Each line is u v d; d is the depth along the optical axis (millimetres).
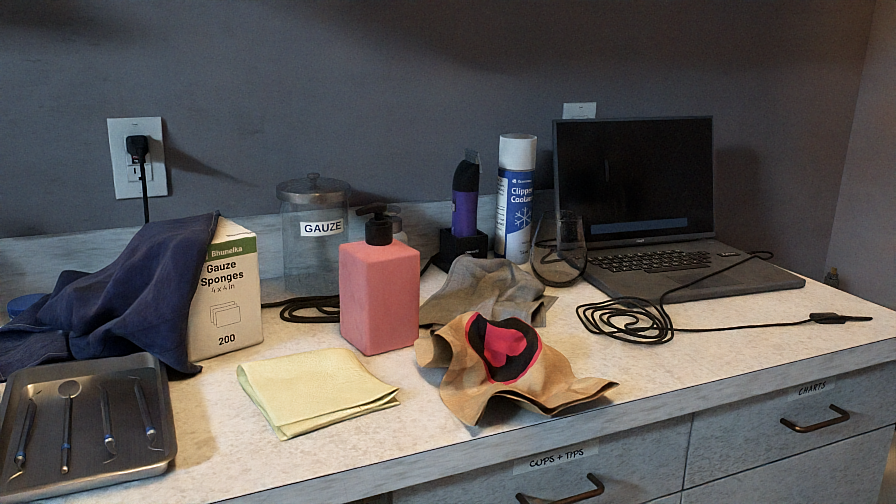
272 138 1126
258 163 1128
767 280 1172
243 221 1125
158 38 1020
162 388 789
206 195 1108
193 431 747
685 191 1350
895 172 1596
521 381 833
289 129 1133
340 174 1189
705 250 1314
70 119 1002
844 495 1117
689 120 1343
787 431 1009
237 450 718
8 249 999
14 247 1001
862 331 1030
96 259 1051
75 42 979
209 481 670
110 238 1051
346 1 1114
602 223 1298
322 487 688
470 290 1129
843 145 1683
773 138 1581
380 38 1153
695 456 940
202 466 691
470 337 867
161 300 821
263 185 1141
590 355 936
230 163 1110
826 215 1727
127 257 871
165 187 1075
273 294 1106
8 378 802
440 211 1266
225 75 1071
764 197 1621
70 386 804
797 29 1521
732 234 1612
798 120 1598
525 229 1245
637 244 1325
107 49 997
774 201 1639
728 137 1525
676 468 931
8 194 996
